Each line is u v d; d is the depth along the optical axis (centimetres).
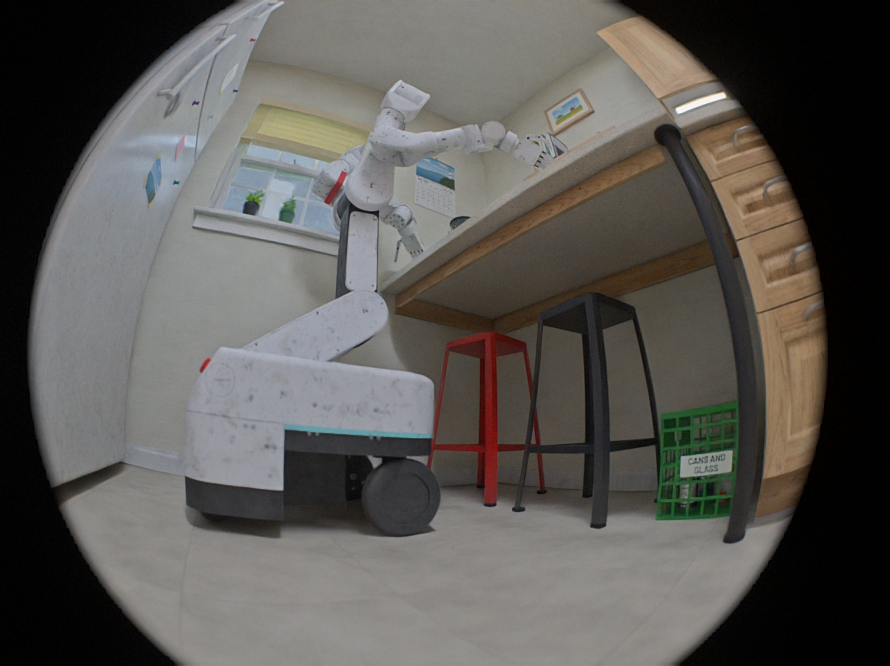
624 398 123.1
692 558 34.5
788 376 31.7
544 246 116.1
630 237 102.0
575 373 146.5
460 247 121.1
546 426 155.7
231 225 126.5
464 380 179.5
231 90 96.4
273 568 43.0
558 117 163.0
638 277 119.4
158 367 103.2
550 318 104.8
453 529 79.7
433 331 174.8
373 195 101.0
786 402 31.3
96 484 46.7
